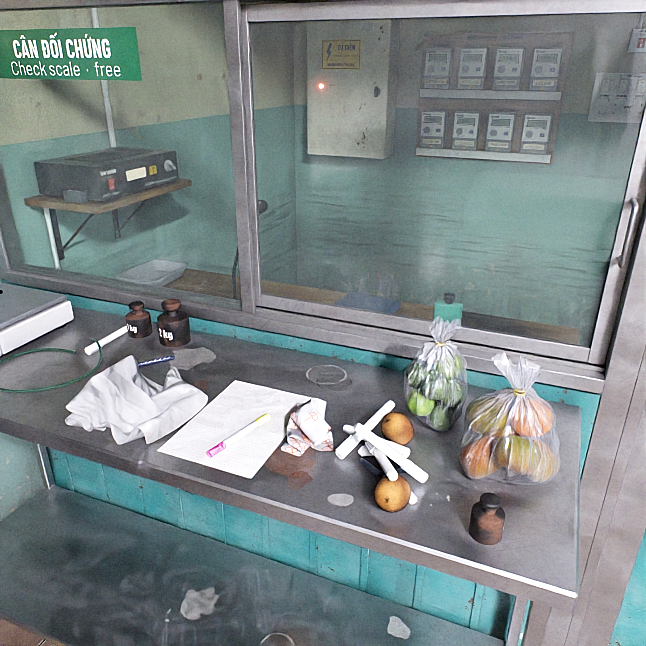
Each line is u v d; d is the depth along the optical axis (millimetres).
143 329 1327
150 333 1347
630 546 1175
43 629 1368
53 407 1065
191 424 1015
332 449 947
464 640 1345
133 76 1197
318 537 1514
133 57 1180
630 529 1161
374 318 1224
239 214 1223
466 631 1367
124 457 935
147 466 918
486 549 757
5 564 1545
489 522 748
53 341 1316
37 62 1278
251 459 926
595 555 1205
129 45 1173
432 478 886
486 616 1392
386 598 1504
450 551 754
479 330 1143
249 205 1214
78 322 1413
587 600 1257
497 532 755
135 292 1434
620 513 1155
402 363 1208
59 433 991
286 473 896
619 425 1075
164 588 1476
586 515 1176
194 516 1685
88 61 1226
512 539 773
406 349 1177
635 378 1029
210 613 1409
